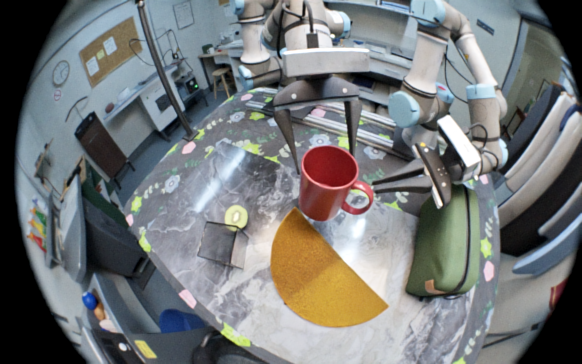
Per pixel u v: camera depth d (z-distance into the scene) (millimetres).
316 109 691
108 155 1387
